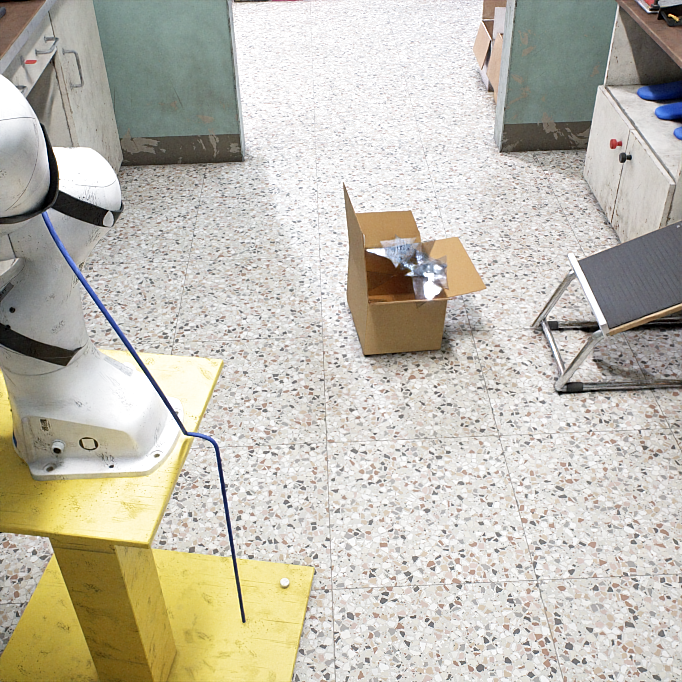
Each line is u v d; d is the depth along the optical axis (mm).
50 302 960
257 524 1780
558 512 1788
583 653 1532
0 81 665
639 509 1790
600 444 1941
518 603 1616
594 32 2863
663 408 2030
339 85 3662
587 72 2948
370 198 2871
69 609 1613
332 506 1814
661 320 2272
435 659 1529
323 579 1669
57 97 2328
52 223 906
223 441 1976
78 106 2427
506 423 2002
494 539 1736
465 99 3513
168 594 1635
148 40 2825
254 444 1966
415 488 1849
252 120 3395
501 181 2946
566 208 2789
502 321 2315
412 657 1533
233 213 2811
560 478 1863
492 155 3104
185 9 2768
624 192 2470
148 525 1005
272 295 2435
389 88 3624
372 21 4322
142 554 1318
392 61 3873
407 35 4145
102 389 1051
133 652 1373
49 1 2124
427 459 1916
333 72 3783
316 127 3329
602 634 1561
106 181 926
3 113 657
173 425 1125
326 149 3173
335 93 3594
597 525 1759
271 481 1874
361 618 1598
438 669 1513
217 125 3018
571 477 1864
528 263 2537
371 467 1901
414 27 4235
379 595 1637
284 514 1800
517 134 3081
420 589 1646
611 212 2587
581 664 1515
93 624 1339
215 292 2454
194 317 2360
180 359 1248
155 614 1403
